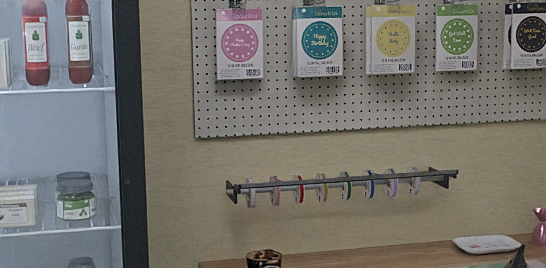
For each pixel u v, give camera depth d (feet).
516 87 8.662
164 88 7.911
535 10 8.205
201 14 7.829
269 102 8.092
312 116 8.209
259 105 8.073
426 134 8.578
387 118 8.388
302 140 8.288
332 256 8.300
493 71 8.579
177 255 8.161
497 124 8.744
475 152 8.731
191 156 8.058
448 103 8.515
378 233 8.608
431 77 8.435
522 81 8.668
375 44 7.882
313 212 8.417
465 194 8.771
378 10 7.843
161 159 7.997
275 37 8.018
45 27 5.616
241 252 8.304
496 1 8.481
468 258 8.167
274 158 8.248
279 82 8.087
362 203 8.523
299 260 8.192
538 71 8.694
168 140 7.987
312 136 8.306
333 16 7.753
